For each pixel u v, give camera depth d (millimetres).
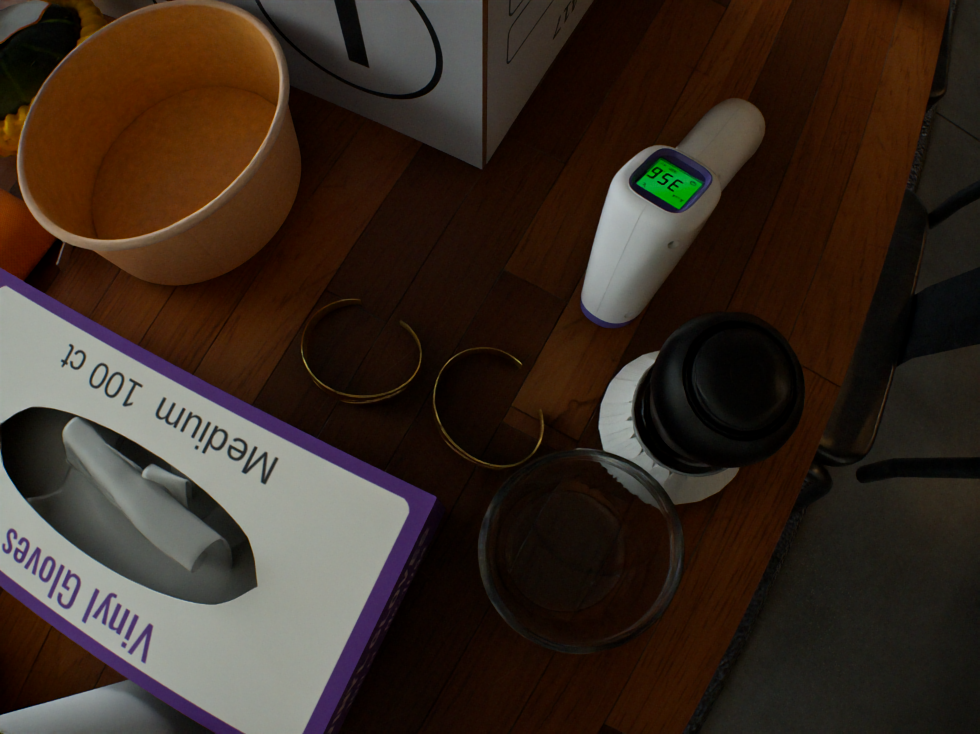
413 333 350
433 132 371
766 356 248
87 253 370
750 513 336
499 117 360
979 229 1222
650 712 311
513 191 379
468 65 300
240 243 347
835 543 1068
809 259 371
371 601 258
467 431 346
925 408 1126
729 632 321
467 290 364
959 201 673
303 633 254
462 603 324
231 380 351
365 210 376
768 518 335
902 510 1080
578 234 373
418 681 315
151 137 383
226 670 250
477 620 322
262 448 272
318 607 257
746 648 1026
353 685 276
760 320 261
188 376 280
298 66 372
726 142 331
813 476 654
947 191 1242
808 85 403
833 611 1039
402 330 359
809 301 365
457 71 309
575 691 314
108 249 292
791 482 340
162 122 386
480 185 380
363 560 262
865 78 406
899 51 414
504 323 360
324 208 376
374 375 353
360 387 351
